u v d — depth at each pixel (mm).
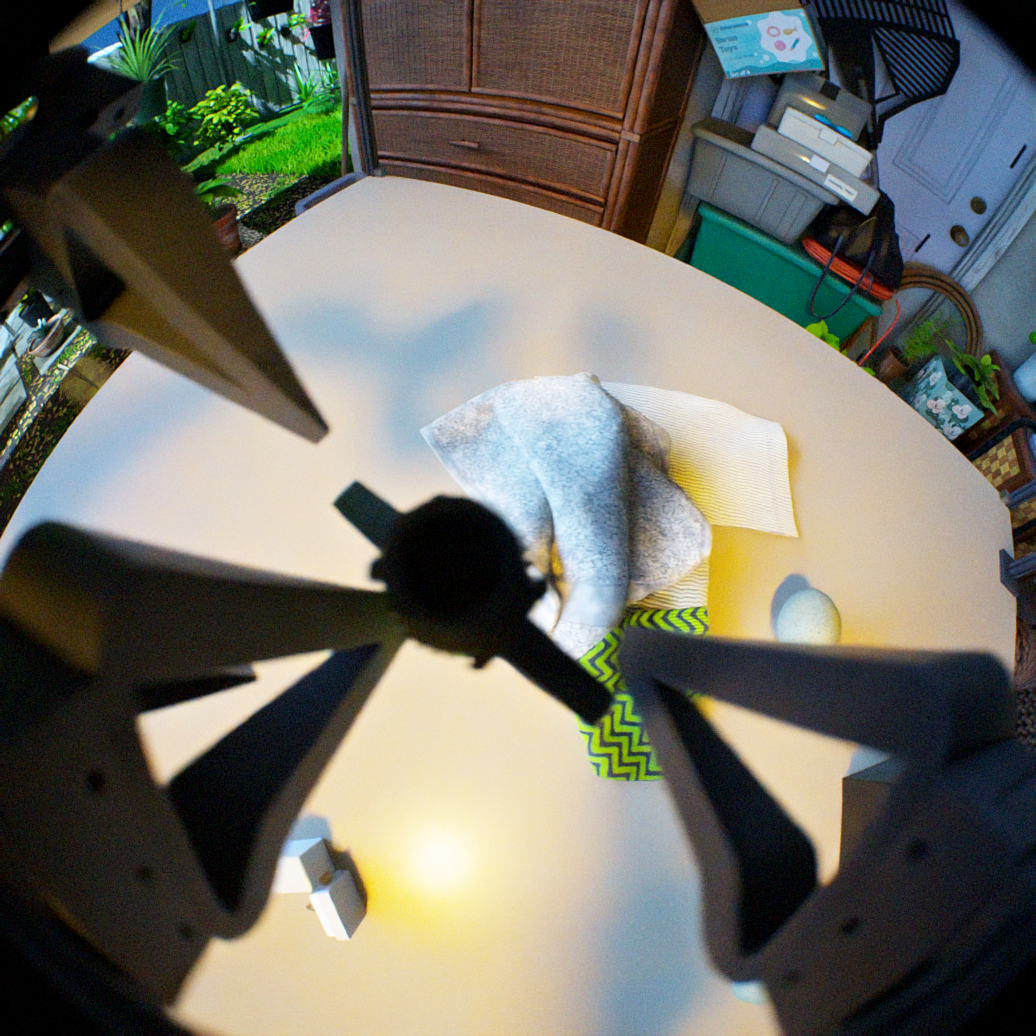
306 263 492
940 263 803
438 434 366
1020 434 702
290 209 1879
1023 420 498
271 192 1979
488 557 75
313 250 506
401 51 667
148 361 411
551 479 304
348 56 695
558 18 500
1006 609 354
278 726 52
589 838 258
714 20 401
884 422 455
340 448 372
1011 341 746
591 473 310
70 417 1211
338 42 871
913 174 646
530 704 298
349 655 71
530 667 80
